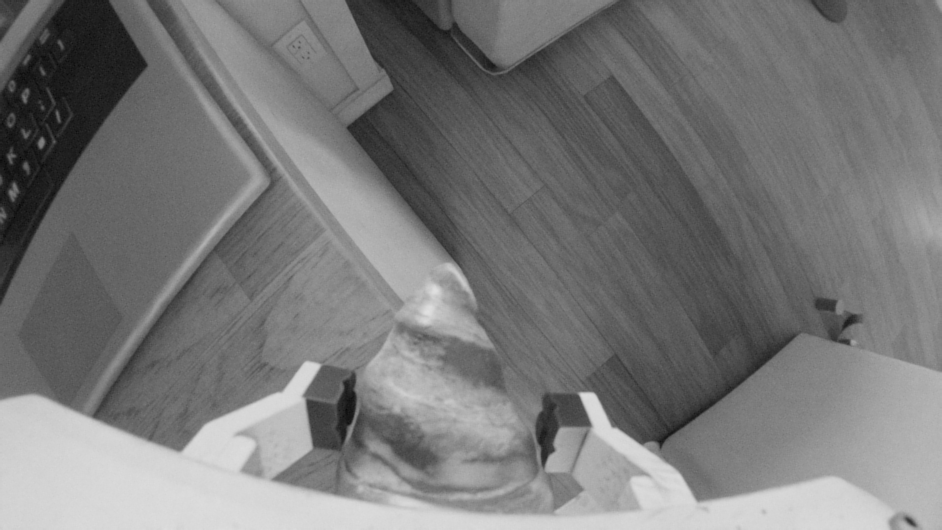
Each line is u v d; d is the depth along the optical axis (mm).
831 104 935
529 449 88
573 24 781
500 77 878
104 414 151
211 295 150
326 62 592
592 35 881
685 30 891
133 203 129
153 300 134
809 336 909
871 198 971
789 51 913
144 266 132
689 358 961
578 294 928
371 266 174
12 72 116
